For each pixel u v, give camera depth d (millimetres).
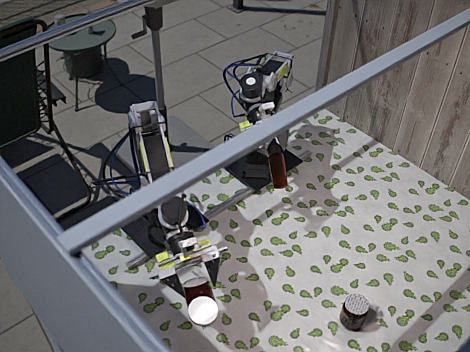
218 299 1582
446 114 1778
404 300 1583
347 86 1068
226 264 1671
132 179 3030
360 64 1961
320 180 1931
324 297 1590
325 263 1677
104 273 1639
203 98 3563
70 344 1264
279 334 1503
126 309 730
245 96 1631
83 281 766
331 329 1515
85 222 814
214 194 1876
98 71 3387
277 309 1560
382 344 1481
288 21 4298
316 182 1924
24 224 922
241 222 1790
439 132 1836
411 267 1668
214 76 3737
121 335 750
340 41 1980
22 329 2358
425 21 1666
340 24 1939
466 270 1659
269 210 1828
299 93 3618
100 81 3685
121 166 3101
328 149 2047
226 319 1535
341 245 1727
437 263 1678
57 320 1224
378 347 1475
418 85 1809
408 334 1503
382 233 1763
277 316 1544
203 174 894
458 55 1635
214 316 1309
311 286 1617
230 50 3977
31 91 2358
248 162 1928
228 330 1511
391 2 1728
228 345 1478
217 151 928
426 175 1956
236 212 1820
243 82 1599
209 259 1360
